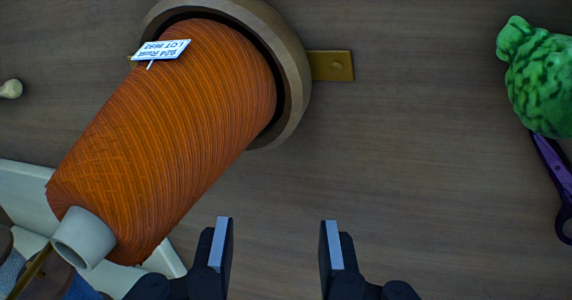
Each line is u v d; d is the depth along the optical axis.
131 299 0.150
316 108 0.311
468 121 0.272
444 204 0.327
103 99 0.390
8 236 0.470
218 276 0.173
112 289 0.540
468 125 0.274
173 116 0.219
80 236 0.188
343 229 0.389
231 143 0.249
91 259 0.191
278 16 0.263
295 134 0.334
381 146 0.312
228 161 0.254
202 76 0.237
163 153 0.209
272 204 0.400
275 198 0.393
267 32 0.254
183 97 0.226
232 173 0.391
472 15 0.227
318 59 0.280
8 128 0.505
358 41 0.264
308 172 0.356
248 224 0.436
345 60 0.273
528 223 0.308
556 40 0.191
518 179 0.286
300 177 0.363
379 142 0.310
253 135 0.276
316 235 0.408
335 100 0.300
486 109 0.262
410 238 0.366
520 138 0.265
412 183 0.324
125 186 0.192
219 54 0.248
